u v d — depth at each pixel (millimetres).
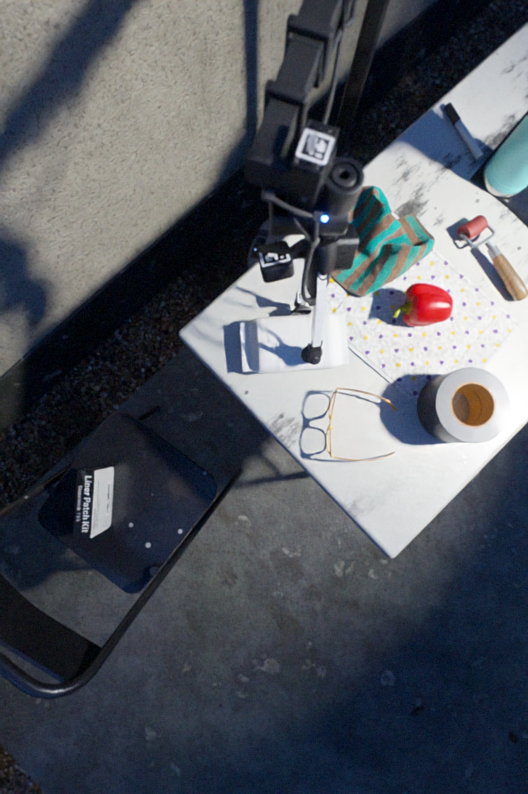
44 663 671
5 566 1387
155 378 1461
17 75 604
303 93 366
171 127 912
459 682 1373
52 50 613
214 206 1298
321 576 1401
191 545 1404
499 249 717
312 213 411
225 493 1271
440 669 1376
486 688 1372
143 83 772
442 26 1484
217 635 1376
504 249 751
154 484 977
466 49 1615
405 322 730
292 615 1386
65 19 593
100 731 1338
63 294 1096
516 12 1637
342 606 1392
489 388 643
